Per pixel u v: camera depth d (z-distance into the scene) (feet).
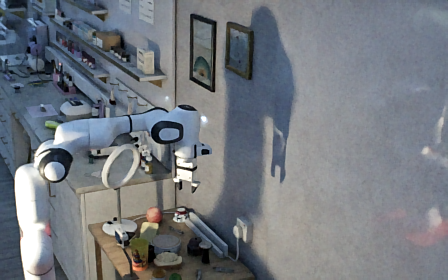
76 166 11.785
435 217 6.058
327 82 7.288
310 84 7.587
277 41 8.078
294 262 8.460
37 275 7.581
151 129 7.511
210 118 10.125
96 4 13.590
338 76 7.094
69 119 13.899
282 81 8.110
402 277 6.593
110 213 11.347
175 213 10.985
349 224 7.291
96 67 14.579
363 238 7.096
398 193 6.487
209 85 9.944
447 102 5.726
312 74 7.522
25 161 17.314
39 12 17.192
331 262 7.707
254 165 9.101
